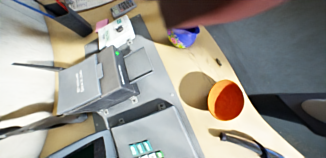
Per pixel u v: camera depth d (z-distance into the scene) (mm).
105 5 536
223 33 1169
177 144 258
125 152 269
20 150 333
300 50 991
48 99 396
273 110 447
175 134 267
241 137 252
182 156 246
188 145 253
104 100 254
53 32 522
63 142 344
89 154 226
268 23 1117
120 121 327
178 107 320
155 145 265
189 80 340
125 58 321
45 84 410
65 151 207
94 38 471
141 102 340
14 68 387
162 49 383
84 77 242
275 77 945
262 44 1057
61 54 474
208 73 336
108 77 241
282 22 1095
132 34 391
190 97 325
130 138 279
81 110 248
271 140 259
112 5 526
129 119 330
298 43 1012
